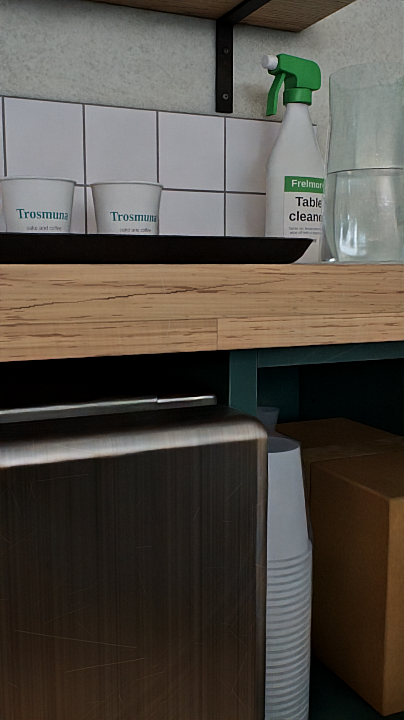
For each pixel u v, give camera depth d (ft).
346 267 1.182
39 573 1.029
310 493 2.376
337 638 2.278
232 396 1.347
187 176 3.225
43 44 2.926
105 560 1.068
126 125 3.084
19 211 2.425
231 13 3.070
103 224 2.593
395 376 2.845
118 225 2.565
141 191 2.550
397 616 2.052
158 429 1.097
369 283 1.204
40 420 1.131
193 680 1.156
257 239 1.286
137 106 3.117
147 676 1.121
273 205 2.974
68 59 2.974
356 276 1.192
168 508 1.101
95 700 1.089
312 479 2.358
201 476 1.117
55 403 1.228
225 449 1.129
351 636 2.208
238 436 1.140
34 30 2.906
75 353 1.012
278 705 1.948
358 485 2.130
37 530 1.020
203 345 1.092
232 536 1.153
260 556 1.185
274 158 2.959
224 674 1.179
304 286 1.153
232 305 1.104
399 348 1.495
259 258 1.313
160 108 3.160
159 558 1.105
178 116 3.174
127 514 1.074
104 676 1.090
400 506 2.009
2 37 2.859
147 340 1.054
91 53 3.009
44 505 1.020
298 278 1.147
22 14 2.880
